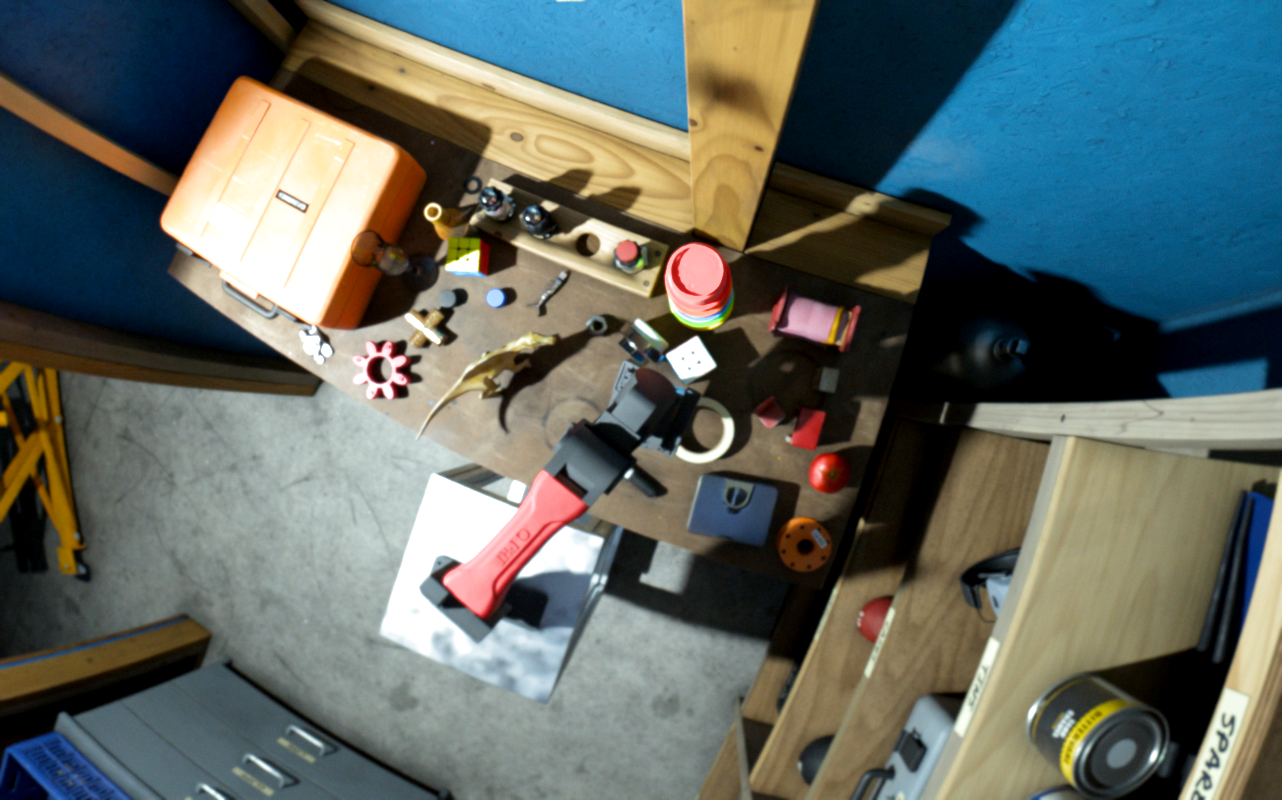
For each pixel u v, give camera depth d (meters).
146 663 1.036
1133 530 0.525
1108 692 0.390
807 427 0.914
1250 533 0.451
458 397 0.998
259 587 1.420
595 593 1.288
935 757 0.547
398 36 1.246
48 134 0.908
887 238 1.099
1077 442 0.589
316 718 1.206
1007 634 0.498
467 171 1.201
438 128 1.246
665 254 1.076
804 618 1.292
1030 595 0.508
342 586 1.445
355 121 1.259
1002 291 1.331
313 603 1.409
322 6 1.290
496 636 0.834
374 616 1.402
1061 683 0.440
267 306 1.076
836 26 0.699
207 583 1.407
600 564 1.389
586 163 1.200
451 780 1.130
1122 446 0.578
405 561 0.900
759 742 1.038
